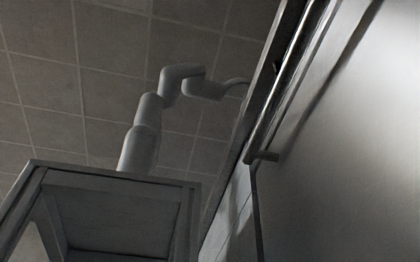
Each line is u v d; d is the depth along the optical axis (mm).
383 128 271
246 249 581
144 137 866
